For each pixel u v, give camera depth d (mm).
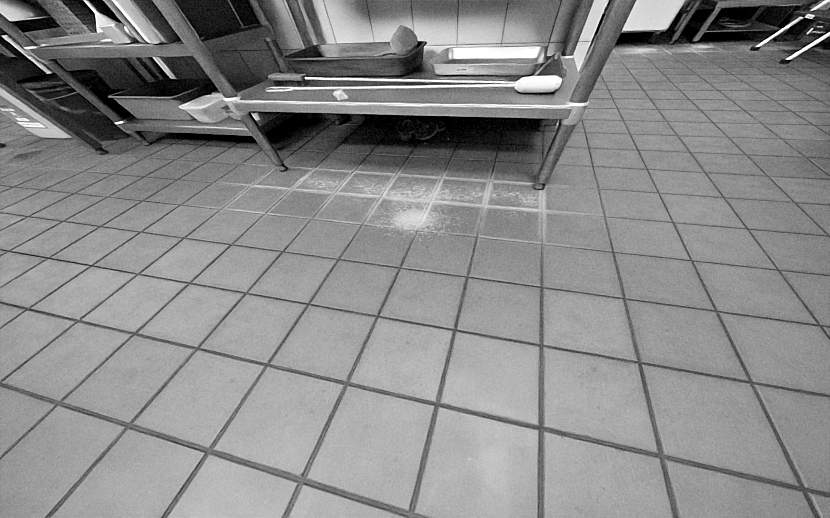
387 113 693
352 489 375
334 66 827
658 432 401
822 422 397
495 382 460
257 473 393
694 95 1287
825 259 595
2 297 656
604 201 777
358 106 692
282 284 634
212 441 424
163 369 509
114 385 493
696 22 2121
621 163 911
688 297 550
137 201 921
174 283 655
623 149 978
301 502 369
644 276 591
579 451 389
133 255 733
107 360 529
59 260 739
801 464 366
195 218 834
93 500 383
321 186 920
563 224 721
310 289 619
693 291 559
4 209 934
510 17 857
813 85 1288
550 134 1091
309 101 710
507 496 361
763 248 628
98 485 394
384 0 883
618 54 1878
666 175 848
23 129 1509
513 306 558
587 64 522
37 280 689
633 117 1157
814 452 374
